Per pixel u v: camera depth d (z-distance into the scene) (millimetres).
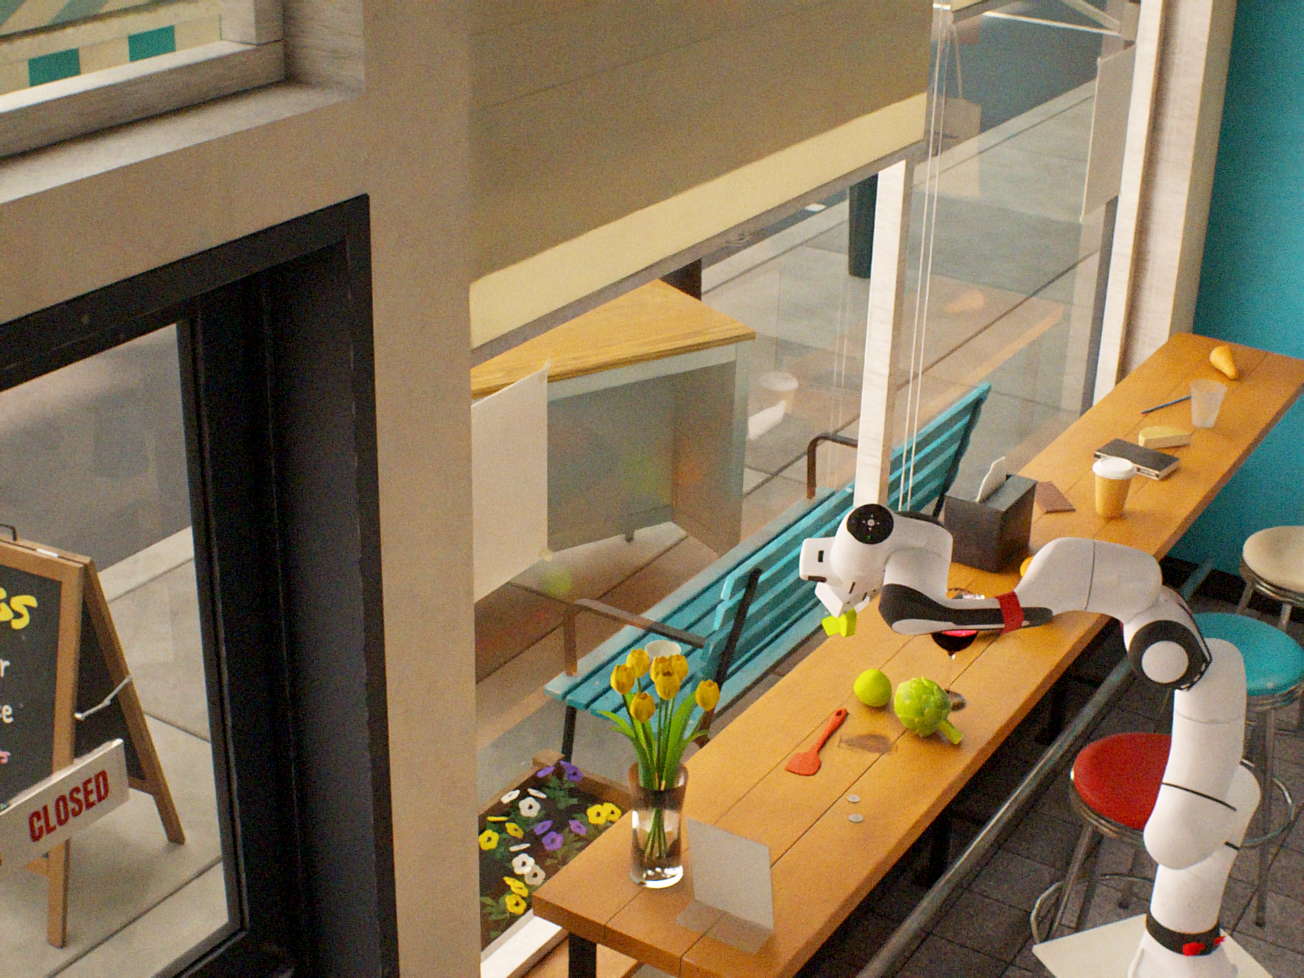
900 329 4100
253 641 2558
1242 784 3009
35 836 2302
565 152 2767
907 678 3650
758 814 3227
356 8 2192
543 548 3120
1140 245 5451
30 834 2294
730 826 3193
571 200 2812
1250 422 4866
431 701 2677
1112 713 5336
